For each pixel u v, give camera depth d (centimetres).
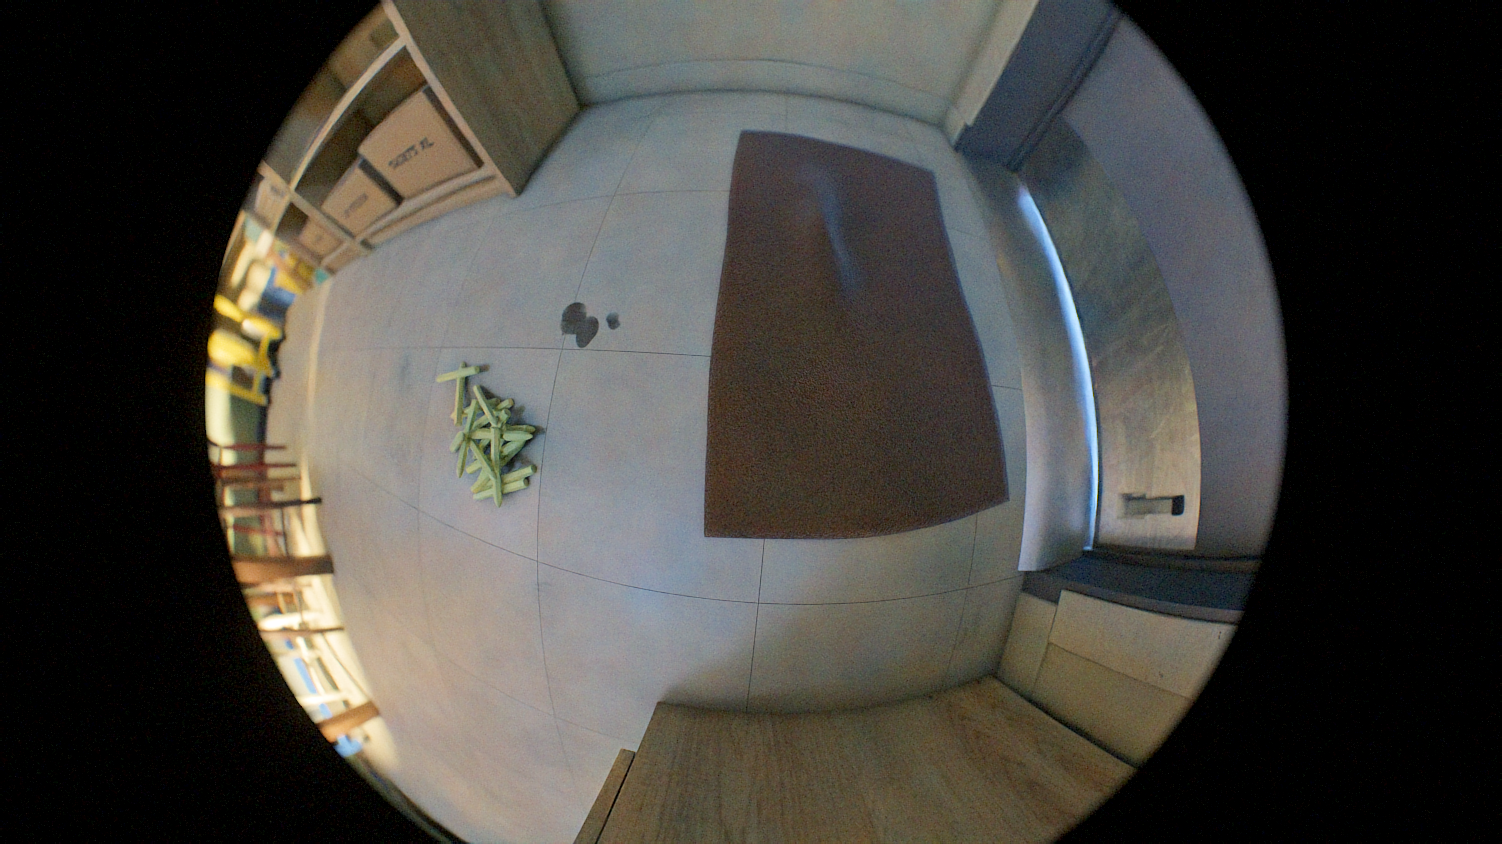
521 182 47.5
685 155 49.3
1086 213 31.3
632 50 42.3
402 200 39.4
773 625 33.2
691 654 32.1
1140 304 23.4
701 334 41.0
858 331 40.4
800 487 36.4
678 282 42.7
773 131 50.5
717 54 45.8
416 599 30.4
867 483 36.5
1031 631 26.7
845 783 15.6
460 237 46.7
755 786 16.2
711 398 38.6
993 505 35.6
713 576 34.6
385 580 30.2
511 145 40.0
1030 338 39.8
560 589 33.5
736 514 35.7
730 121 52.2
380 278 46.1
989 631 31.6
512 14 17.5
